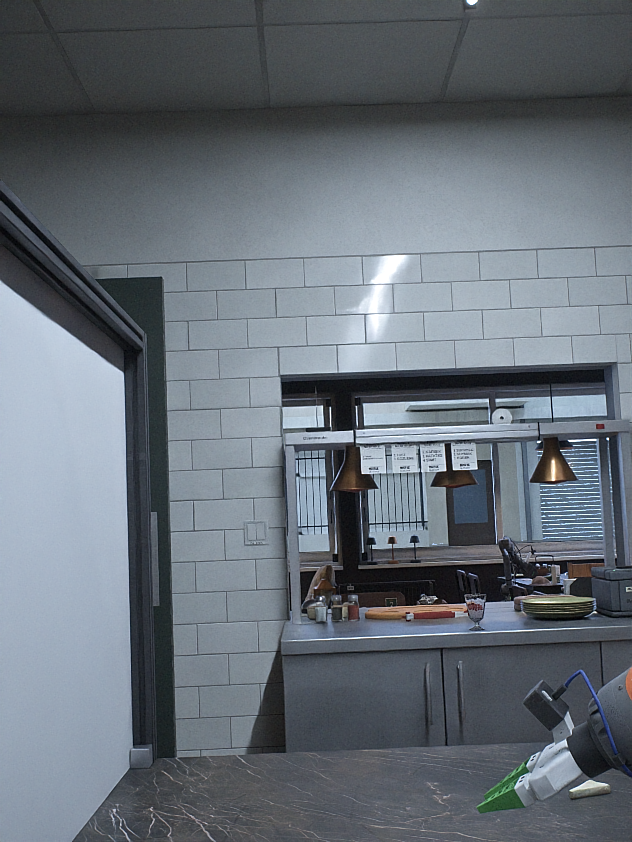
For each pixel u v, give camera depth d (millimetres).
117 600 1834
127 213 3445
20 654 1244
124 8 2779
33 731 1285
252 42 3006
